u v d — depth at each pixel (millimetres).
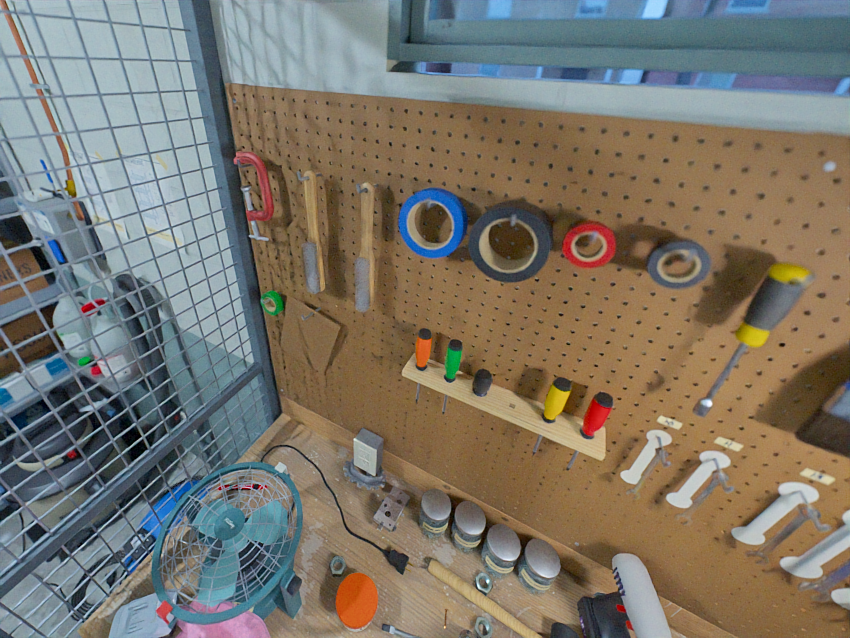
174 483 1886
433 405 833
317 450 1115
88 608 1447
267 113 691
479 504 922
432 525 914
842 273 403
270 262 890
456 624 780
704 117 419
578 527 781
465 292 655
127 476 800
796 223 403
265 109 689
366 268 684
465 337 700
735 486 572
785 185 394
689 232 454
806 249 409
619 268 534
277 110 677
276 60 658
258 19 639
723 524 611
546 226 491
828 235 395
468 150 541
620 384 589
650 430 599
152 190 1041
